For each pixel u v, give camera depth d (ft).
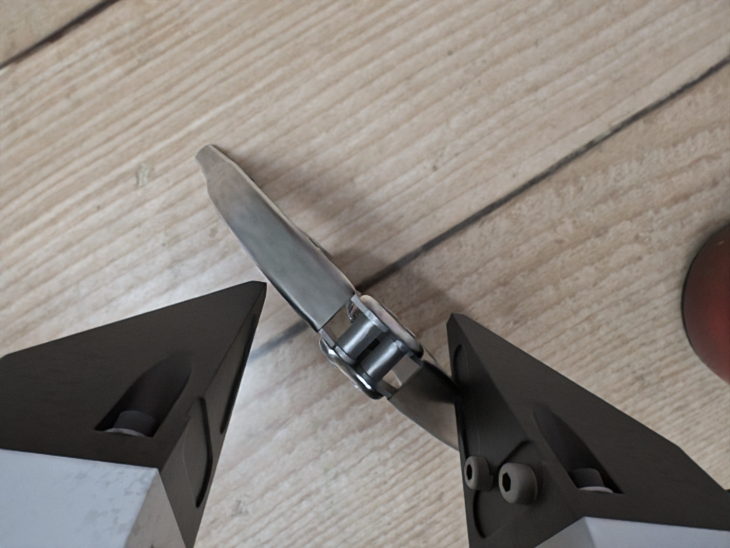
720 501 0.192
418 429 0.573
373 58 0.551
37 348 0.203
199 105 0.541
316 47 0.546
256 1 0.540
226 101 0.542
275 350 0.558
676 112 0.577
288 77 0.546
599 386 0.585
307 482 0.567
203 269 0.549
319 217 0.555
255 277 0.553
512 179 0.567
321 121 0.550
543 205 0.571
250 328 0.318
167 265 0.546
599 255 0.578
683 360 0.591
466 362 0.311
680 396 0.593
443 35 0.555
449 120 0.559
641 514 0.174
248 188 0.369
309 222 0.554
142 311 0.546
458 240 0.566
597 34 0.566
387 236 0.561
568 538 0.168
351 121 0.552
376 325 0.277
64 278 0.539
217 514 0.562
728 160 0.584
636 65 0.571
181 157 0.542
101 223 0.539
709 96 0.579
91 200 0.537
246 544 0.566
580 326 0.581
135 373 0.200
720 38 0.576
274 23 0.542
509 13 0.559
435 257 0.565
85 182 0.536
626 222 0.579
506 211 0.568
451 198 0.564
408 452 0.573
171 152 0.541
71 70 0.530
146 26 0.533
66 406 0.170
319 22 0.545
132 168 0.539
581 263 0.577
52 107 0.530
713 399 0.596
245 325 0.279
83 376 0.190
